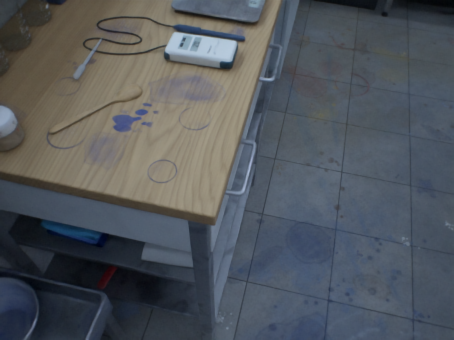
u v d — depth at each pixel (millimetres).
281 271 1564
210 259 873
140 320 1440
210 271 914
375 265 1591
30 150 758
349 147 1934
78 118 801
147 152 765
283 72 2226
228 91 867
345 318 1469
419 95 2159
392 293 1529
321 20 2516
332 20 2520
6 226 1144
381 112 2076
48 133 783
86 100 837
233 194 830
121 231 833
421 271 1584
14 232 1128
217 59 887
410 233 1679
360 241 1649
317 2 2629
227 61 886
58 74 879
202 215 694
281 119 2023
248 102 851
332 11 2577
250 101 856
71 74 880
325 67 2262
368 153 1917
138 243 1122
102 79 875
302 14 2546
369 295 1521
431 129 2020
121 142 776
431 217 1727
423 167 1880
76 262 1384
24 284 1015
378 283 1549
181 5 1011
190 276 1073
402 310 1493
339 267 1581
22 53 914
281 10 1745
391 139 1972
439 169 1876
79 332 1039
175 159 758
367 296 1519
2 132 720
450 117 2073
